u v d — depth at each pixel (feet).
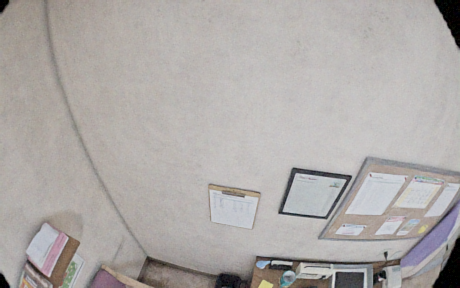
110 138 3.094
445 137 1.723
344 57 1.700
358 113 1.992
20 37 1.607
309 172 2.572
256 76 2.045
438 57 1.249
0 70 1.429
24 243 1.960
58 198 2.840
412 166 2.098
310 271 3.677
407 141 1.985
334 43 1.651
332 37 1.623
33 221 2.243
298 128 2.289
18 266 1.656
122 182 3.778
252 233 3.836
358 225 3.059
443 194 2.198
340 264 4.048
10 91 1.716
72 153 3.140
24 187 2.117
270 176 2.822
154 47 2.066
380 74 1.672
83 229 3.464
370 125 2.029
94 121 2.952
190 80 2.227
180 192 3.497
